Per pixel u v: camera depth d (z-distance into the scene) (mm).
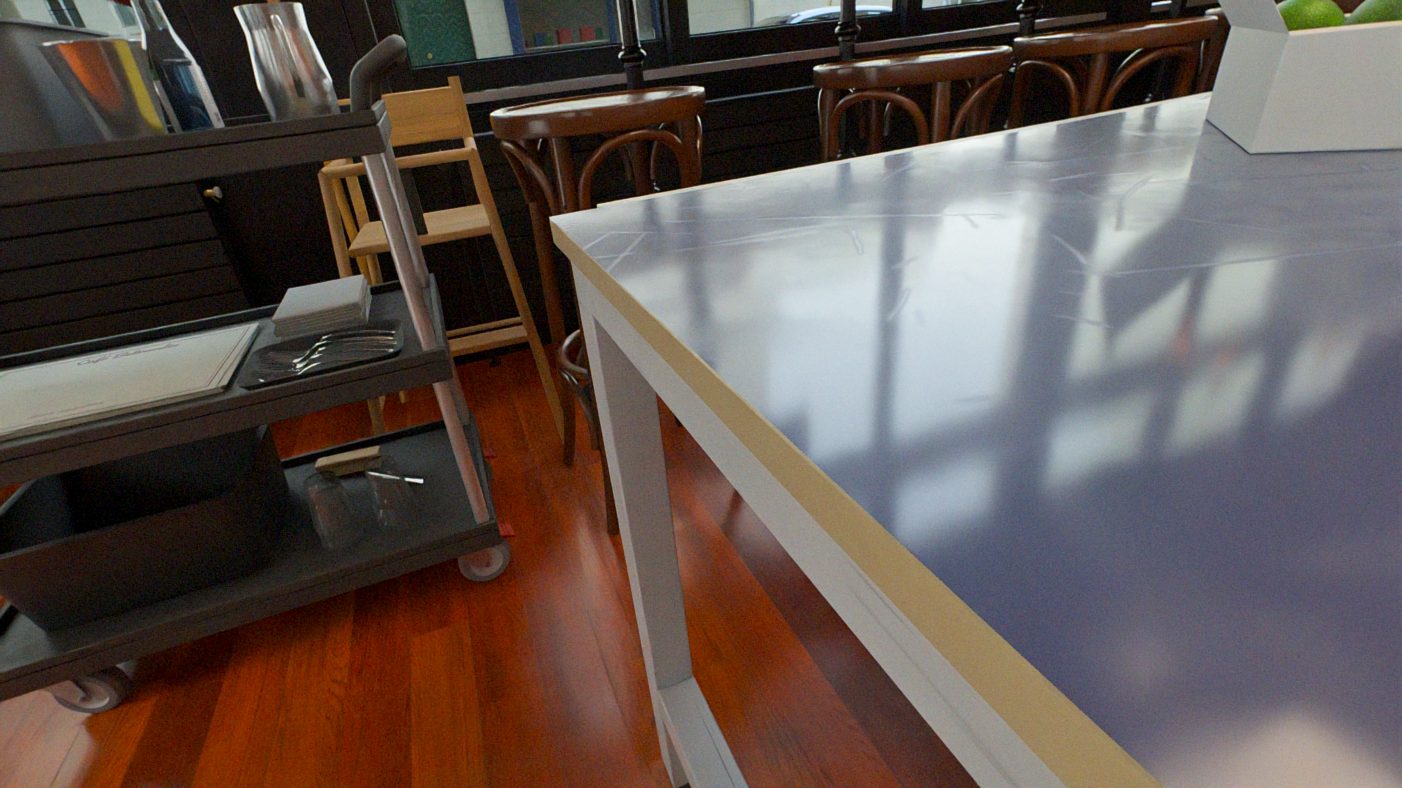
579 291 555
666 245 429
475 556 1224
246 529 1081
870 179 547
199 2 1612
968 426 205
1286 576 142
